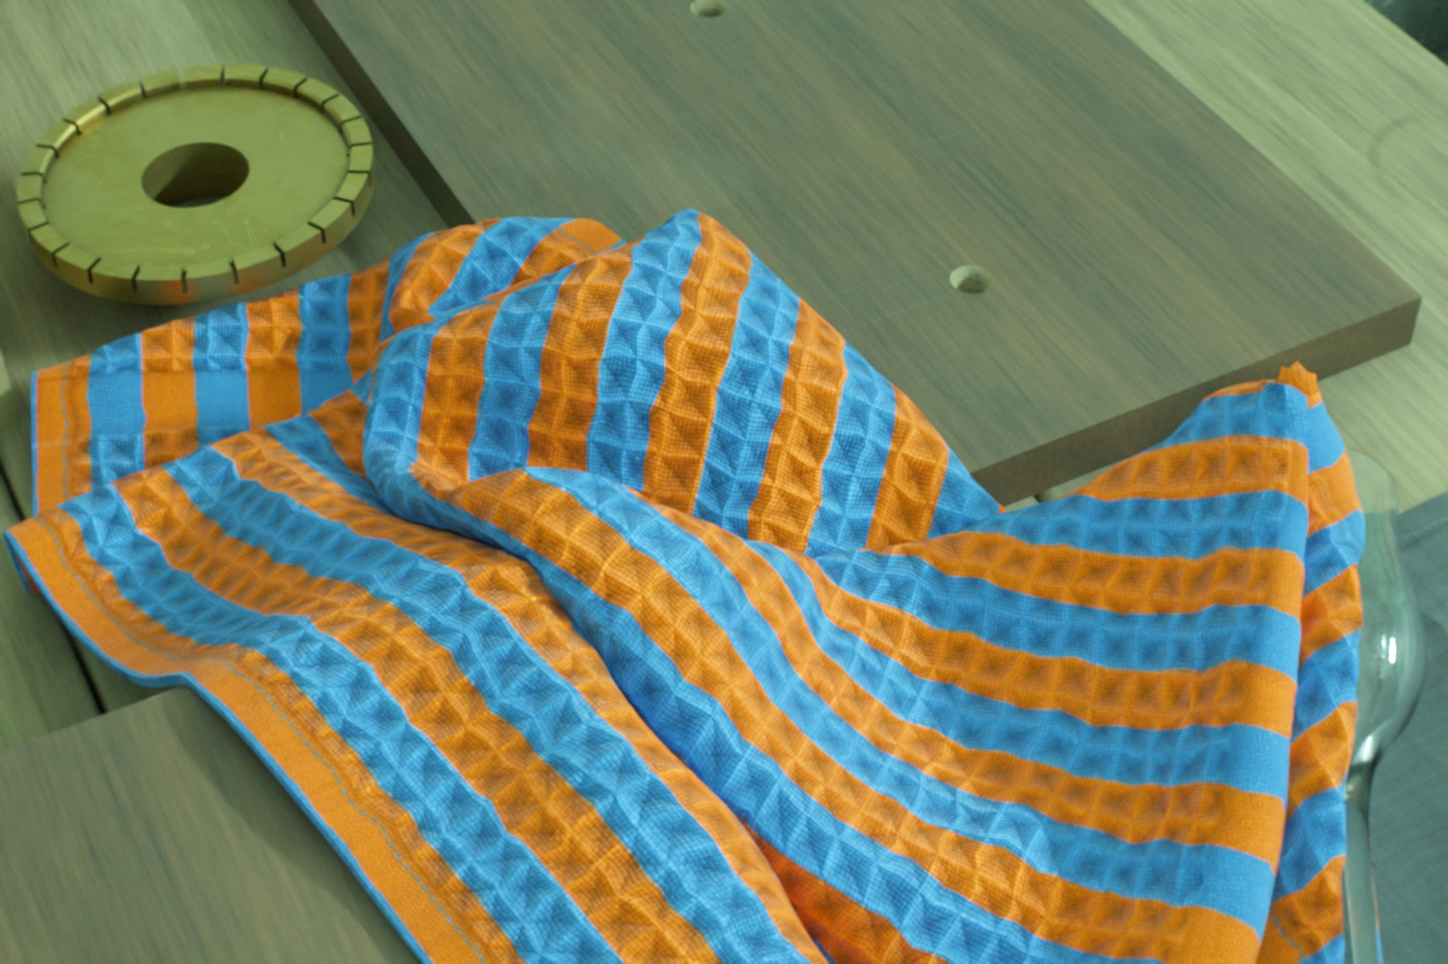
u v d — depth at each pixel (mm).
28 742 427
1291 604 451
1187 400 552
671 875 397
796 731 447
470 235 574
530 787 413
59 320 589
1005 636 482
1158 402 547
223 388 559
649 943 389
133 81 622
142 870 406
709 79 639
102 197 589
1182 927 418
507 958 390
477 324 520
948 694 476
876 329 563
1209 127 626
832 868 430
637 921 392
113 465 543
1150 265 582
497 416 516
